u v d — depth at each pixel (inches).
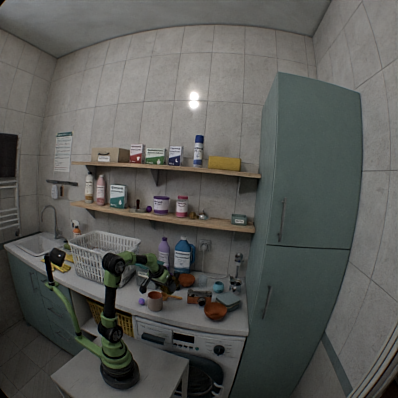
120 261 23.72
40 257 45.57
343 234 29.71
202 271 55.82
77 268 42.69
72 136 60.91
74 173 61.86
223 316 35.38
